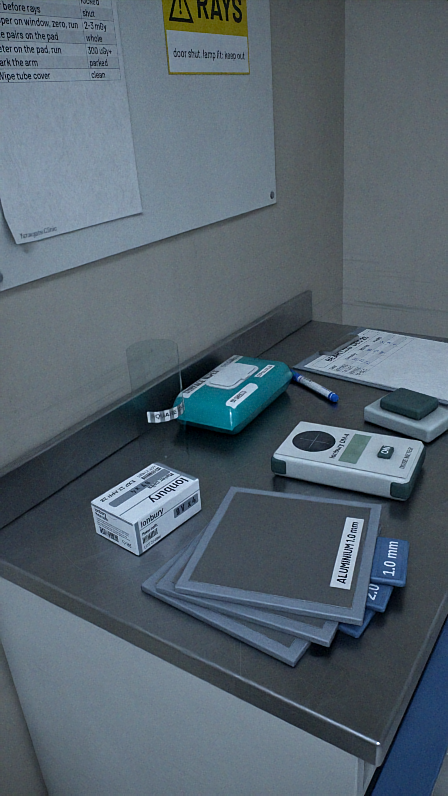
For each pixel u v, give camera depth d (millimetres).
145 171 786
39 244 668
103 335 782
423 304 1310
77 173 692
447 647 691
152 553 617
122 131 738
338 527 600
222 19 859
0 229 624
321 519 613
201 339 966
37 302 686
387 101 1193
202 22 825
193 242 904
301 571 547
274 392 887
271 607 516
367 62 1185
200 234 915
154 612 543
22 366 684
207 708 523
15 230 632
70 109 668
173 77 798
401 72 1159
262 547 580
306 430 762
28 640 667
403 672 469
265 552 574
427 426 768
